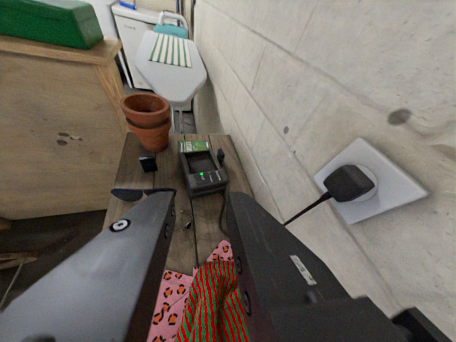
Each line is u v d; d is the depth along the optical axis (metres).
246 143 0.488
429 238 0.134
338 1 0.191
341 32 0.190
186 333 0.225
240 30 0.468
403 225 0.149
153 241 0.061
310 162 0.251
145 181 0.403
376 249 0.172
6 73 0.397
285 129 0.304
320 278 0.055
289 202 0.309
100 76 0.418
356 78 0.179
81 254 0.053
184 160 0.417
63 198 0.848
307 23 0.237
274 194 0.358
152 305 0.057
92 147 0.635
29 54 0.347
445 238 0.126
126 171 0.409
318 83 0.226
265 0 0.335
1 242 0.834
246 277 0.059
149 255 0.055
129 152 0.453
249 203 0.093
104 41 0.454
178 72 0.735
